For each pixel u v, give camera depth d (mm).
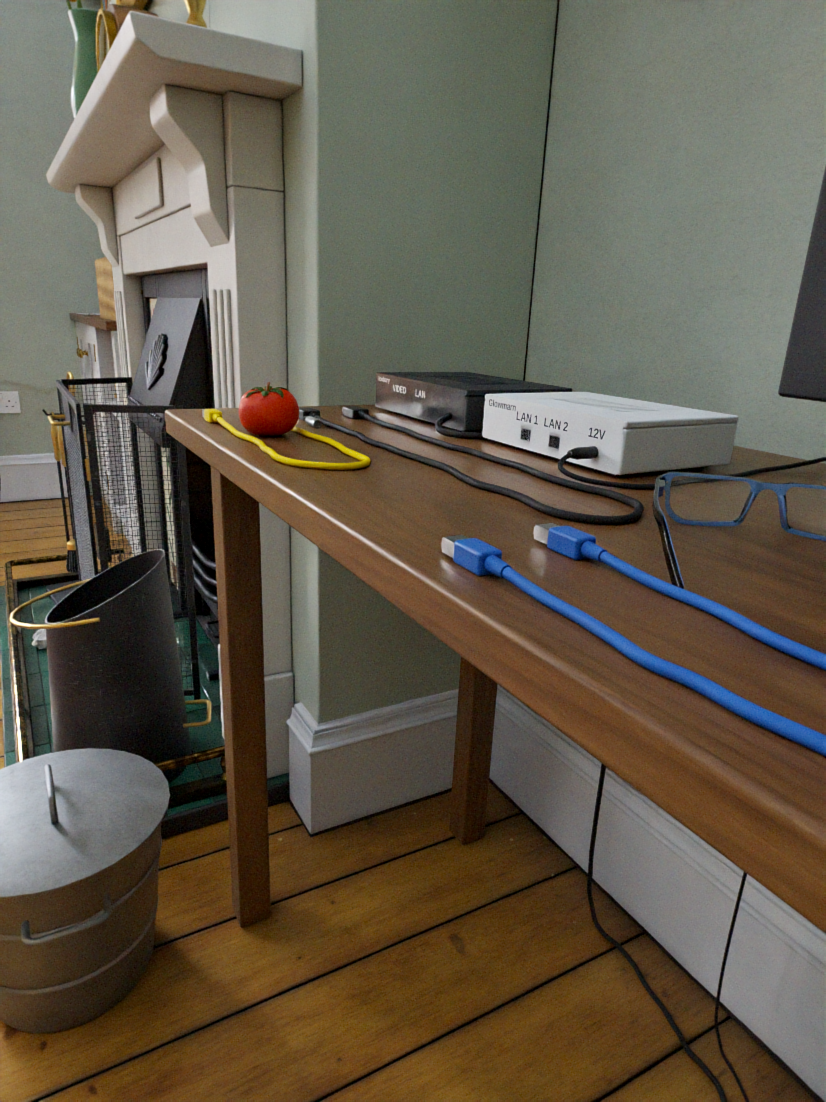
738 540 417
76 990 850
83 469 1327
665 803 223
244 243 1001
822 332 539
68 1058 842
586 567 361
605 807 1086
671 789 220
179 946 991
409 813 1269
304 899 1077
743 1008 907
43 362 3002
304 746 1163
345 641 1145
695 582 346
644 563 370
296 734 1193
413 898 1086
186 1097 806
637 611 308
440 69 945
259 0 1000
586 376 1038
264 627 1196
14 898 768
